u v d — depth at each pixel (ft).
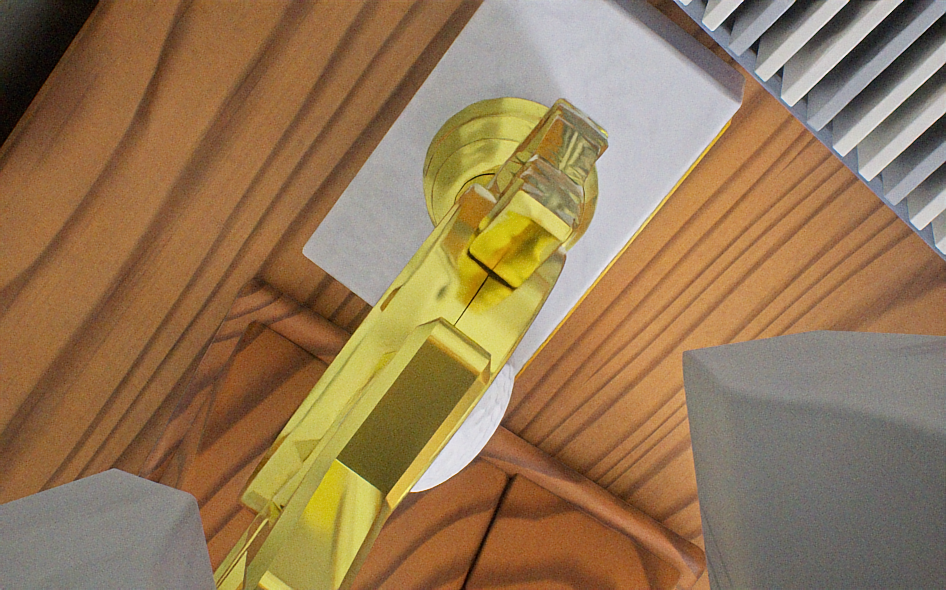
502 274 0.712
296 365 1.155
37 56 1.376
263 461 0.818
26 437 1.293
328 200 1.175
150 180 1.195
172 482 1.111
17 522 0.378
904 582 0.320
